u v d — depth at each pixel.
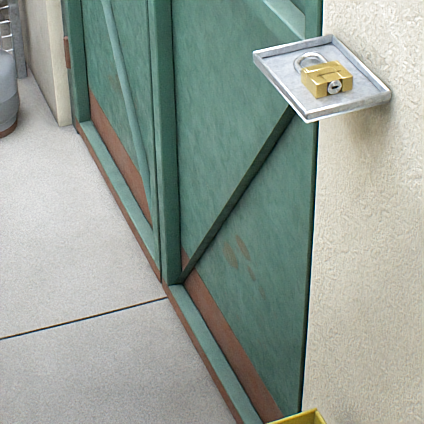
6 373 2.327
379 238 1.253
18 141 3.131
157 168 2.323
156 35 2.136
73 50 2.947
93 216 2.811
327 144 1.352
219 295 2.192
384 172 1.210
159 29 2.131
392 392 1.287
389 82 1.159
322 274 1.446
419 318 1.184
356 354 1.378
